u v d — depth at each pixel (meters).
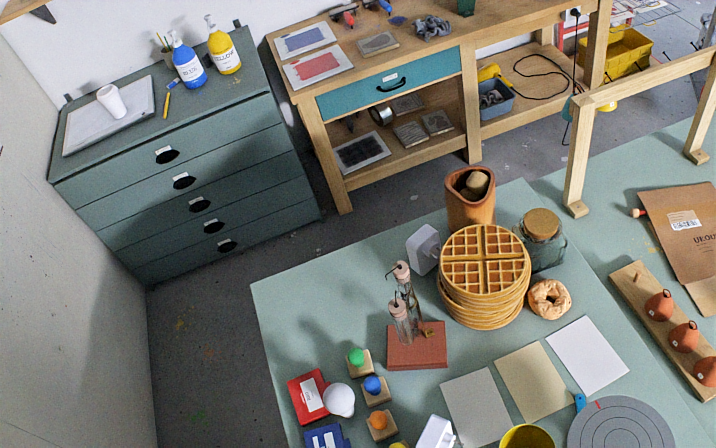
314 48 2.100
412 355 1.040
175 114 1.895
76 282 1.867
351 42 2.074
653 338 1.004
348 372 1.075
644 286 1.064
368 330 1.127
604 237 1.182
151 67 2.194
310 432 0.991
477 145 2.452
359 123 2.598
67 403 1.510
